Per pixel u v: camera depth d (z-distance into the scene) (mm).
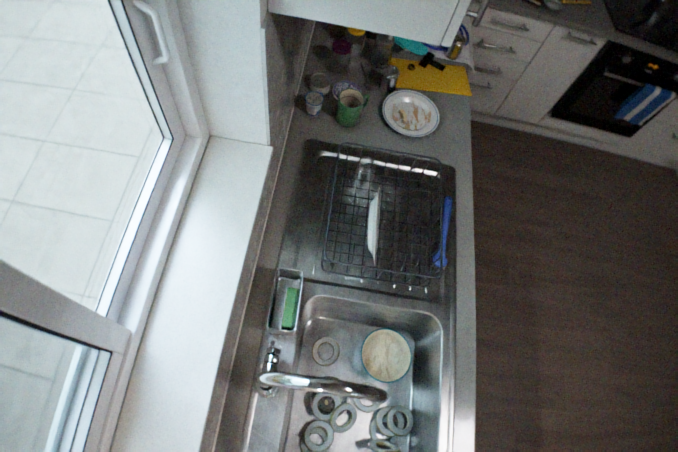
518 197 2345
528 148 2530
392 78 1292
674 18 1946
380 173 1213
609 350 1990
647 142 2389
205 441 735
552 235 2259
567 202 2381
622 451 1760
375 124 1290
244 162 910
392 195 1183
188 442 651
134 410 660
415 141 1281
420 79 1405
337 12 649
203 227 828
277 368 851
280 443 857
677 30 1889
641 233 2360
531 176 2430
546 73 2066
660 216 2445
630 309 2113
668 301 2169
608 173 2539
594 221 2347
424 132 1279
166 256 782
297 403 1068
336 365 1126
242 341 943
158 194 777
